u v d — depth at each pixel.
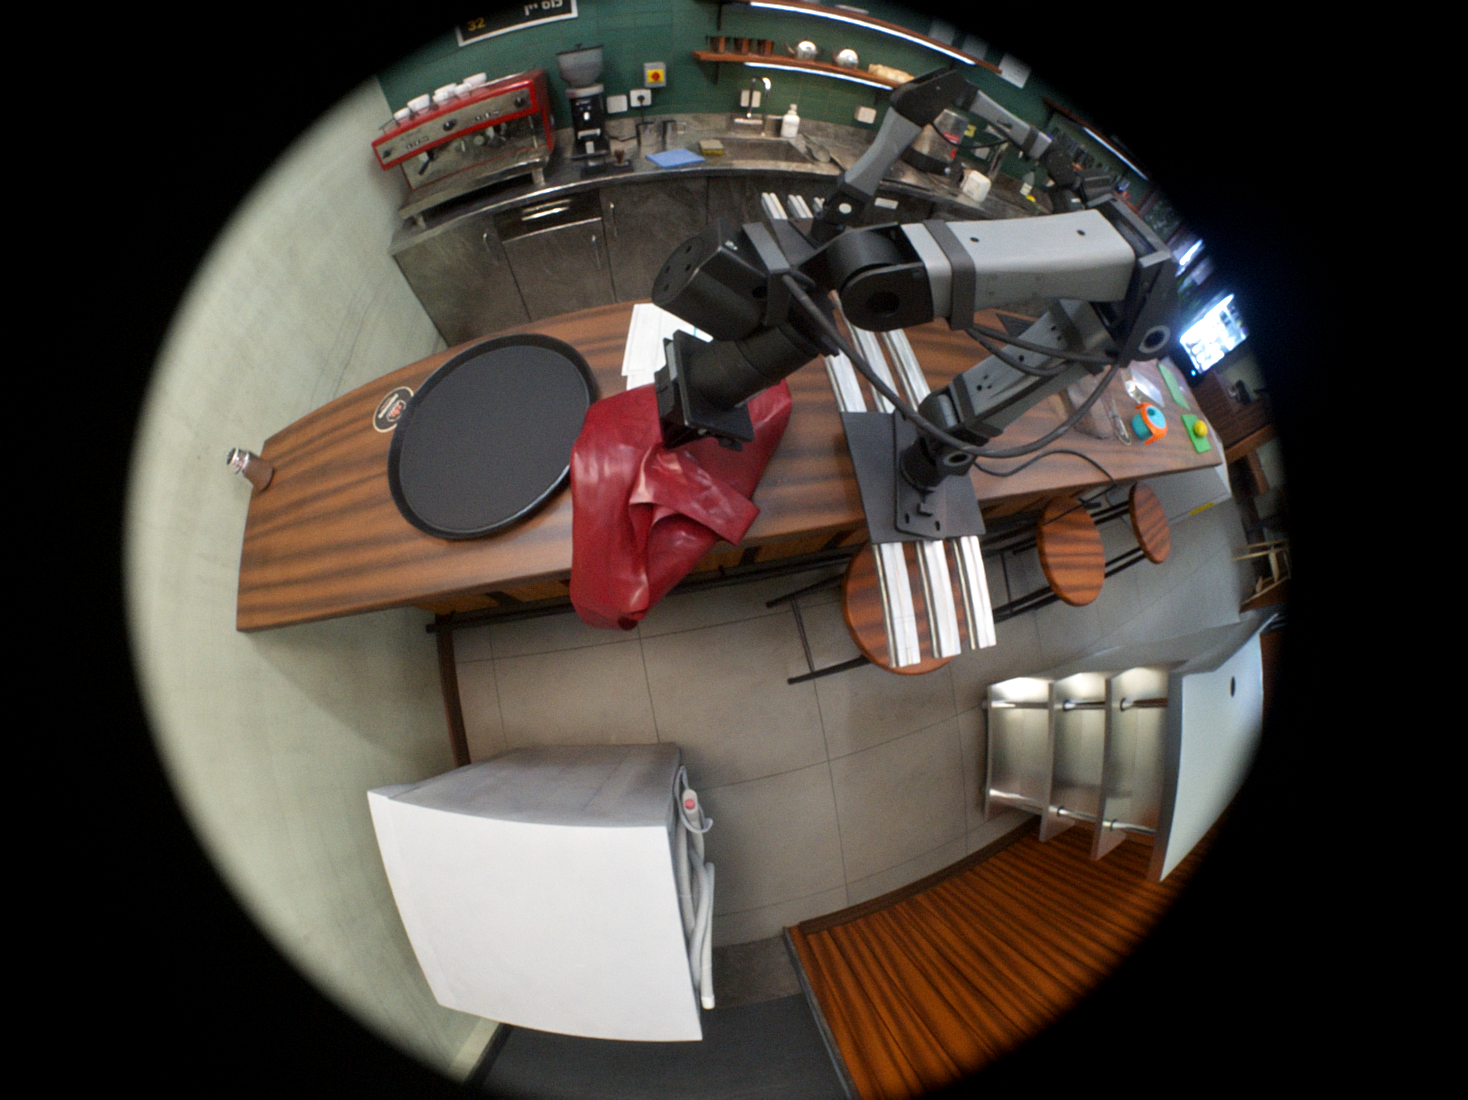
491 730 1.404
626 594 0.494
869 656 0.790
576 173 1.065
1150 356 0.172
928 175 1.210
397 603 0.497
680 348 0.330
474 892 0.520
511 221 1.124
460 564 0.503
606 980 0.479
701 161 1.091
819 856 1.308
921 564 0.509
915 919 0.990
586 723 1.434
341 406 0.575
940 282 0.191
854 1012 0.607
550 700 1.450
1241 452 1.385
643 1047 0.583
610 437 0.470
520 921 0.510
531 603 1.544
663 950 0.510
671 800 0.790
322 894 0.406
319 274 0.651
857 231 0.210
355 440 0.553
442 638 1.407
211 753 0.296
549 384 0.573
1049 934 0.560
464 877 0.528
